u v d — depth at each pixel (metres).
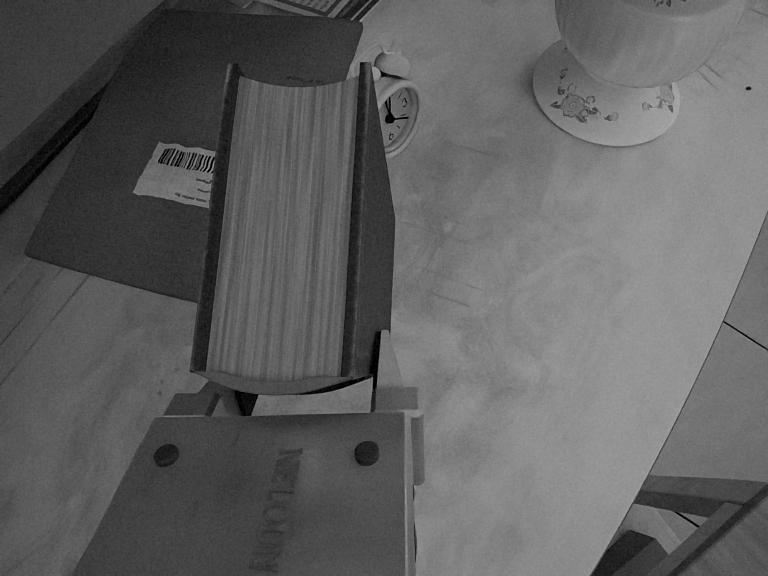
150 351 0.314
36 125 0.402
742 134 0.340
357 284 0.121
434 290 0.314
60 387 0.310
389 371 0.152
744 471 0.893
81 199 0.360
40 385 0.311
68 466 0.290
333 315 0.123
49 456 0.292
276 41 0.402
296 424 0.117
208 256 0.125
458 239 0.326
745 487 0.458
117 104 0.388
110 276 0.332
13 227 0.363
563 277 0.310
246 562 0.088
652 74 0.275
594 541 0.253
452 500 0.267
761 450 0.904
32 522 0.278
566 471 0.268
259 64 0.394
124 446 0.292
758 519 0.415
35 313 0.332
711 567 0.405
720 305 0.295
